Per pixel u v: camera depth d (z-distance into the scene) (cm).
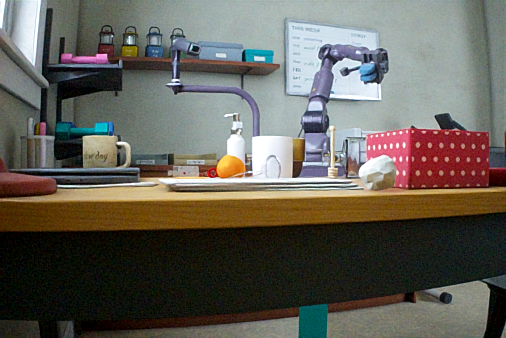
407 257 55.5
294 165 105.7
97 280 45.2
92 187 59.1
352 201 47.6
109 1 232.1
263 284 50.2
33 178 45.2
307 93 263.1
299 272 51.4
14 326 91.3
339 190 56.4
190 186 52.9
